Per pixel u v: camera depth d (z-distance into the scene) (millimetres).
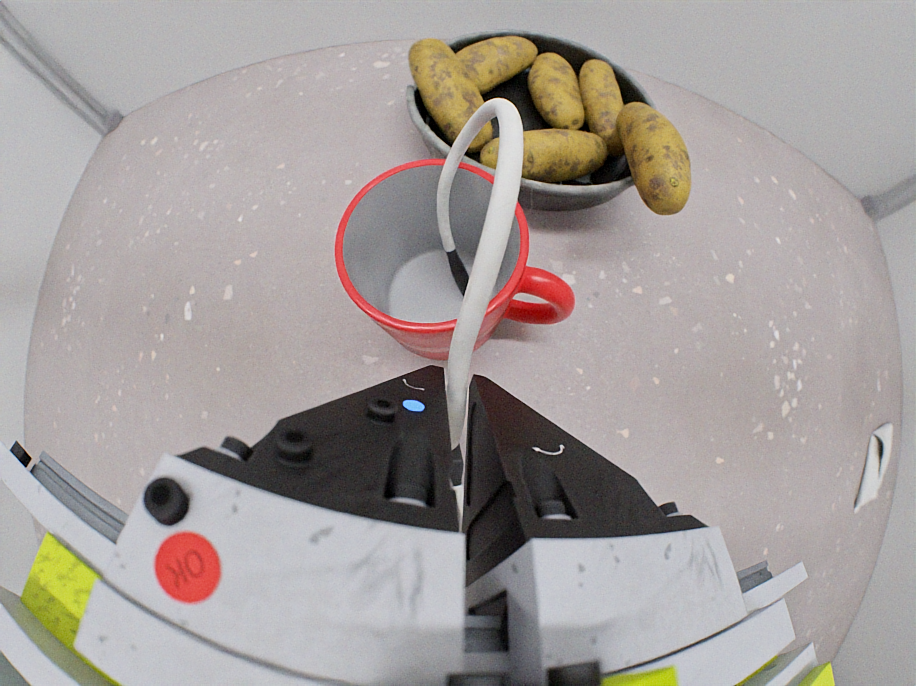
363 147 244
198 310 222
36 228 205
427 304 216
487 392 90
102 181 262
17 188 141
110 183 259
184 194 244
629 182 177
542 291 139
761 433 199
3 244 142
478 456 74
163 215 241
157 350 217
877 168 172
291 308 221
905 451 163
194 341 218
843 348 209
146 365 215
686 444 201
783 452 195
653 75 264
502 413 79
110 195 254
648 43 222
